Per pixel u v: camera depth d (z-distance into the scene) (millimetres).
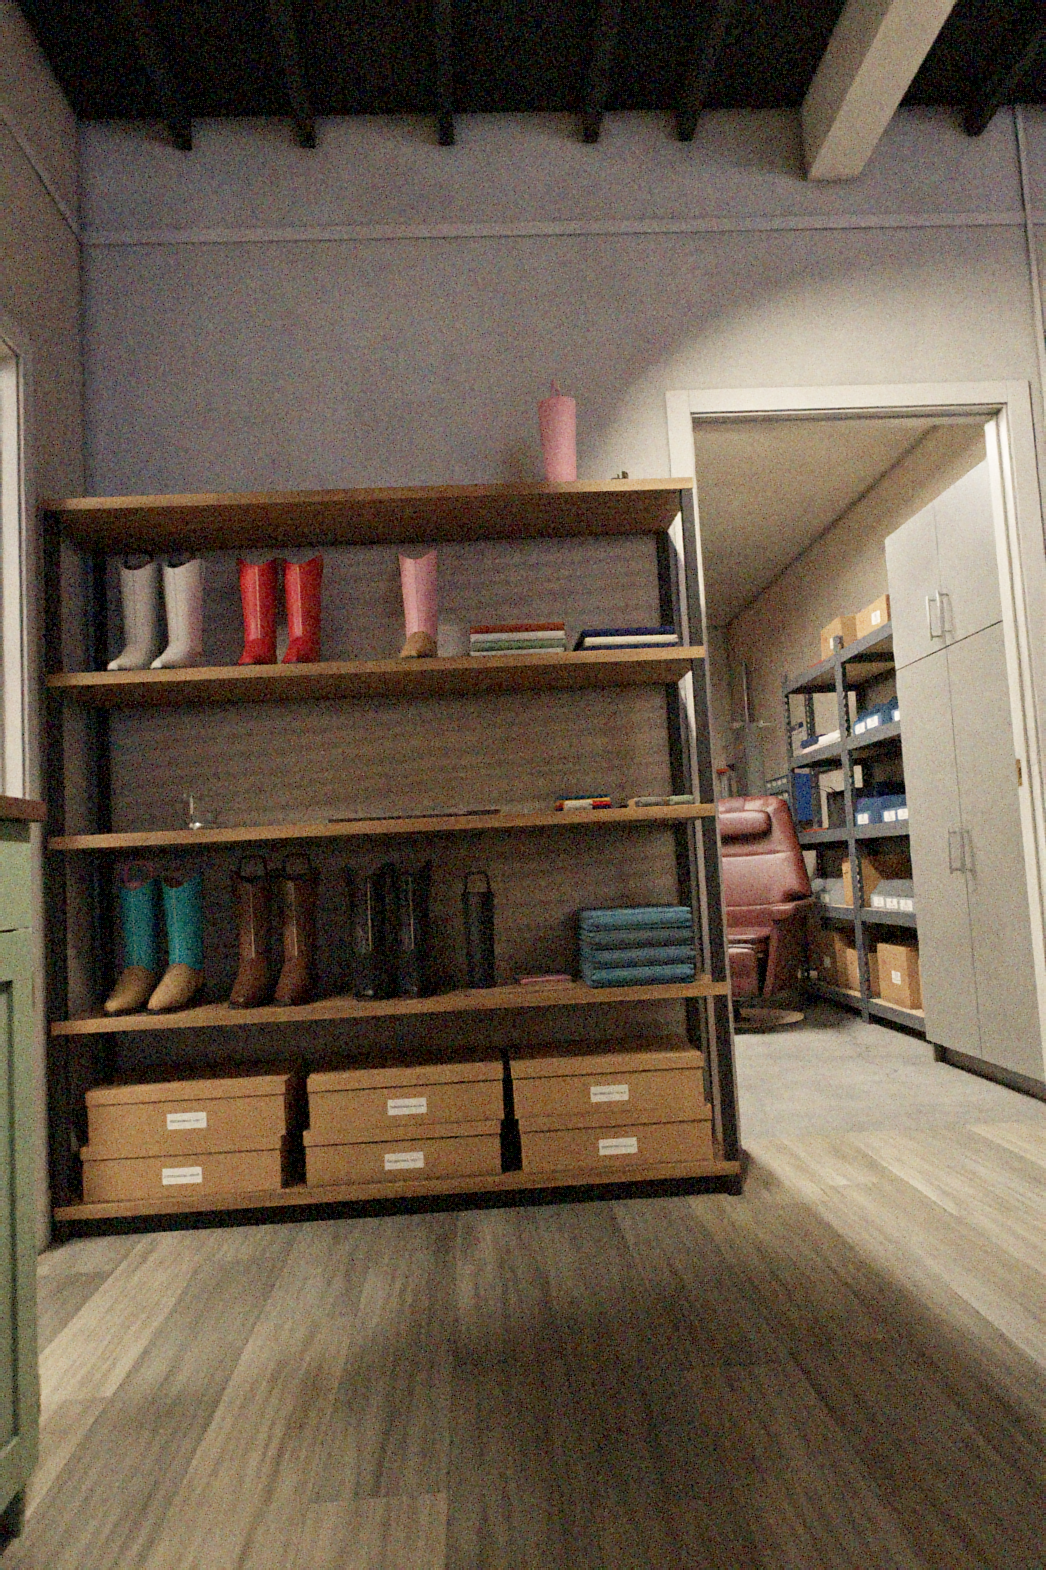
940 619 3706
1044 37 2860
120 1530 1358
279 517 2768
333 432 3070
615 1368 1723
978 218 3215
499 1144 2581
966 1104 3357
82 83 2975
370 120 3156
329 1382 1727
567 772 3005
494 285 3131
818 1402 1582
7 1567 1295
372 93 3072
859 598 6122
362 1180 2558
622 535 3072
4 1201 1329
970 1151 2838
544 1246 2296
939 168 3230
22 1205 1362
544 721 3015
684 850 2984
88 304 3067
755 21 2883
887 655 5192
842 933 5553
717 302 3160
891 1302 1918
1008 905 3400
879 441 5222
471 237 3140
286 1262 2283
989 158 3241
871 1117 3257
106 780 2924
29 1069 1403
